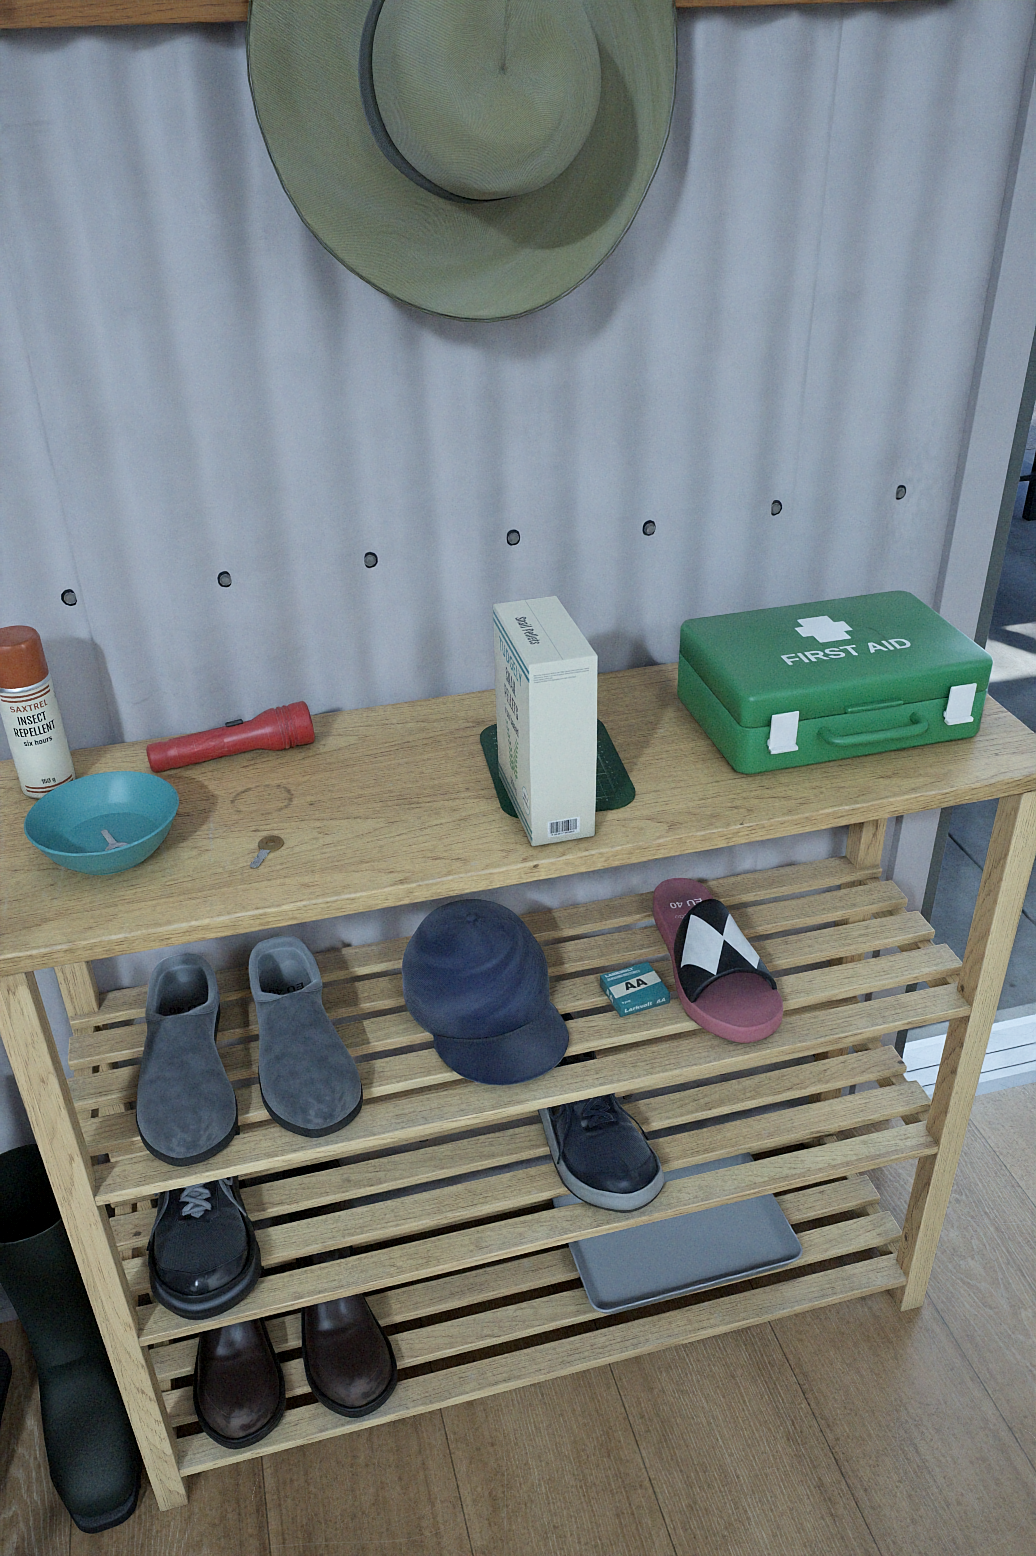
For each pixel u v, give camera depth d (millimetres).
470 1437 1580
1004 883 1315
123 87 1029
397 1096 1623
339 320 1172
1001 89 1206
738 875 1625
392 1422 1598
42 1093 1129
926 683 1228
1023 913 2436
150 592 1263
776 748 1210
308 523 1263
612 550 1357
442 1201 1483
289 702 1353
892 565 1480
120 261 1086
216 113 1053
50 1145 1163
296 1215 1584
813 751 1236
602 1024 1401
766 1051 1361
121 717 1311
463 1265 1417
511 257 1114
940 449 1397
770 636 1287
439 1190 1496
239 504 1227
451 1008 1353
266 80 999
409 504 1269
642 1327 1626
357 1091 1288
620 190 1107
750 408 1314
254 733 1267
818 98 1182
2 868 1130
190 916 1067
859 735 1207
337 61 1000
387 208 1067
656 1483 1527
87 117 1027
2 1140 1585
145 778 1179
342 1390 1516
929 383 1363
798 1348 1672
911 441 1399
